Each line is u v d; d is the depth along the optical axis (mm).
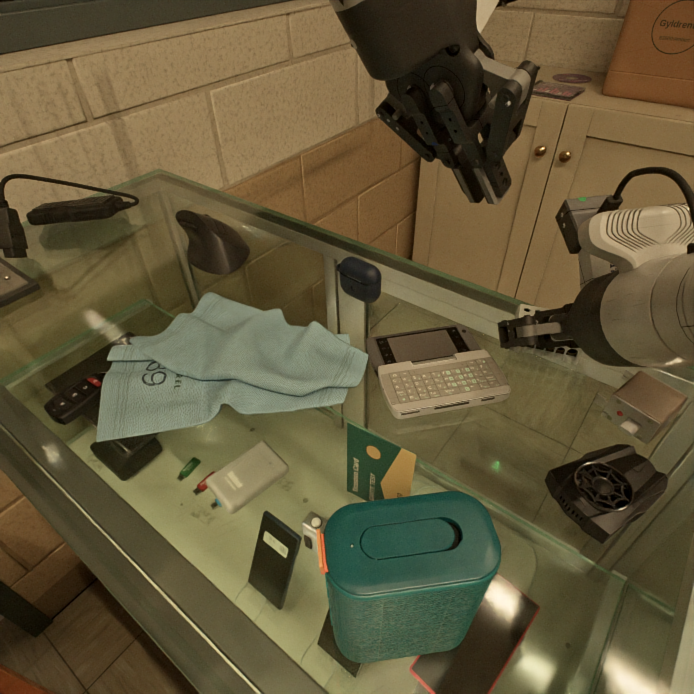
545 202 1494
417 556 231
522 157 1468
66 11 787
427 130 337
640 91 1297
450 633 277
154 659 1128
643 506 359
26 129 729
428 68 297
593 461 385
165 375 487
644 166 1284
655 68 1253
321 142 1287
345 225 1535
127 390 471
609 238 316
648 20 1209
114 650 1144
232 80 988
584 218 384
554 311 417
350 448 351
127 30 873
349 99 1303
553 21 1552
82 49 761
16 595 1066
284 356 499
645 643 453
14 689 763
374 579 224
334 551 234
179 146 949
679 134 1193
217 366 466
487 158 336
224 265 625
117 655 1136
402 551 233
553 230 1529
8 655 1141
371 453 341
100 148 829
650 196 1315
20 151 736
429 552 233
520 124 311
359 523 244
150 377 483
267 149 1139
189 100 927
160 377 484
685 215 317
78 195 832
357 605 229
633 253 317
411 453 316
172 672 1108
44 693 825
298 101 1156
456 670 479
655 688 383
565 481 372
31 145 746
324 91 1213
